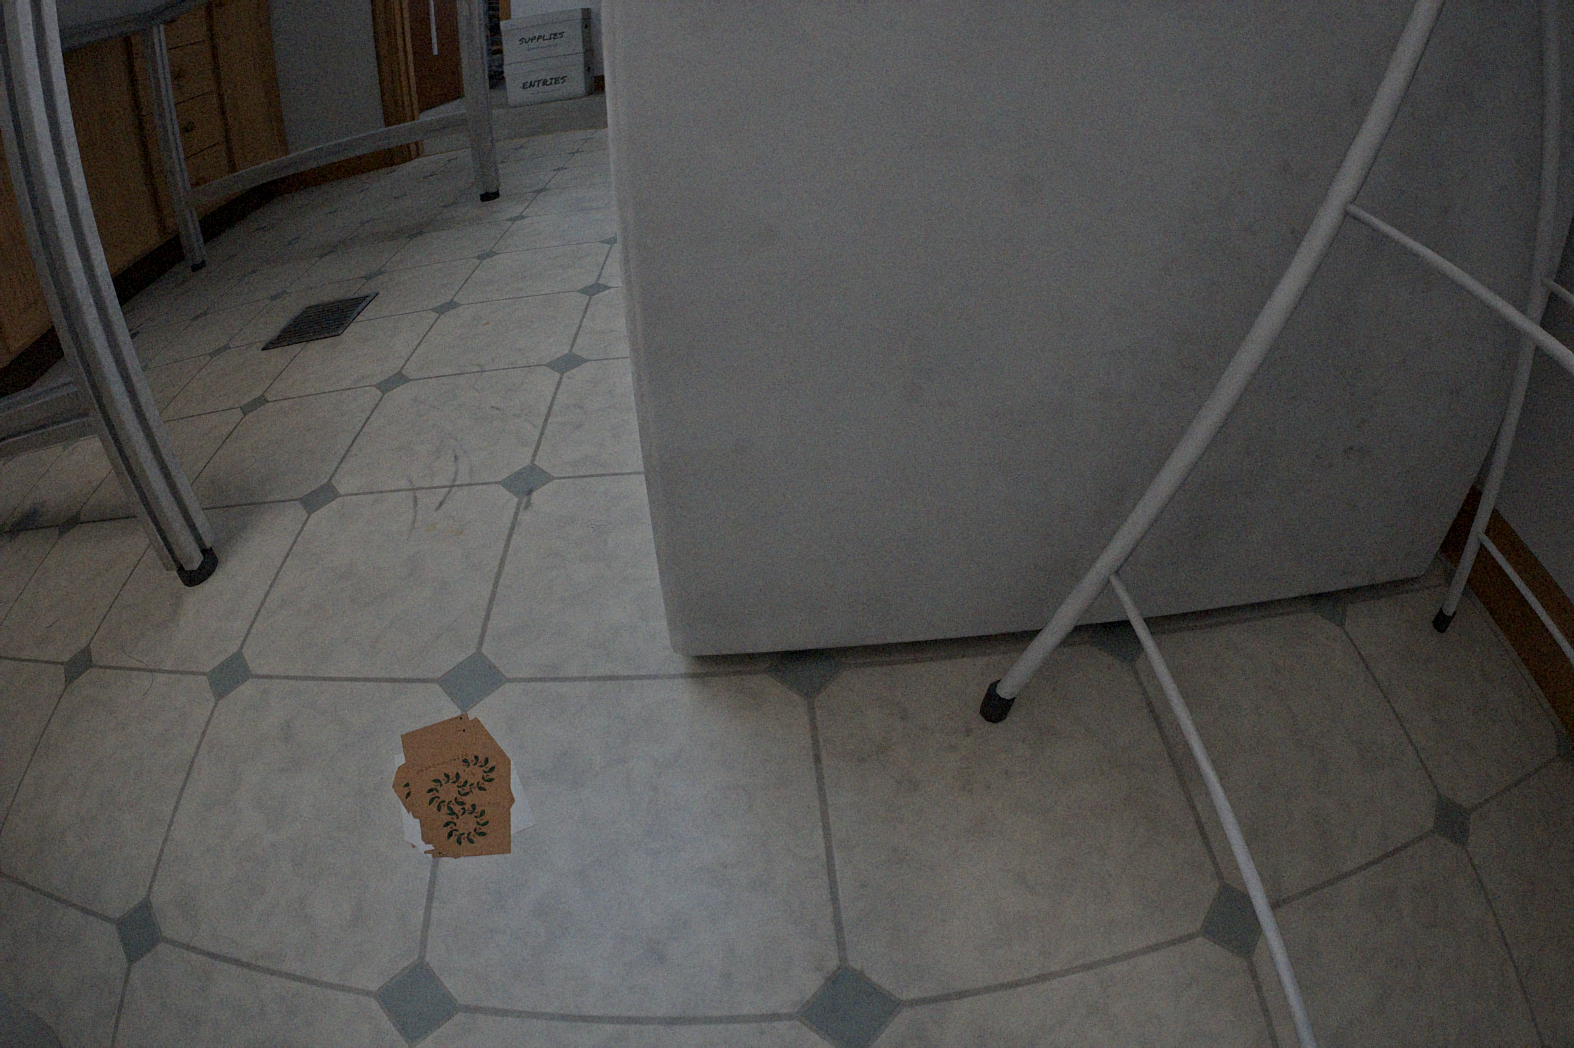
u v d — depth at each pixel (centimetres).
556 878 36.8
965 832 39.2
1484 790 35.3
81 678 43.5
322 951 31.1
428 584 54.5
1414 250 20.5
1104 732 44.0
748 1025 30.8
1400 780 37.8
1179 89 25.7
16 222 80.3
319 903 33.5
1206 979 30.3
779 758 43.4
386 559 56.7
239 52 149.9
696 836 39.3
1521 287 31.2
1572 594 38.4
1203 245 30.8
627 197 28.3
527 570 55.9
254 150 173.2
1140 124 26.9
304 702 44.8
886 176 28.5
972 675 48.1
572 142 199.8
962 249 30.9
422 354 86.4
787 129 27.0
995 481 39.4
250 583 54.0
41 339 101.3
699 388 34.5
